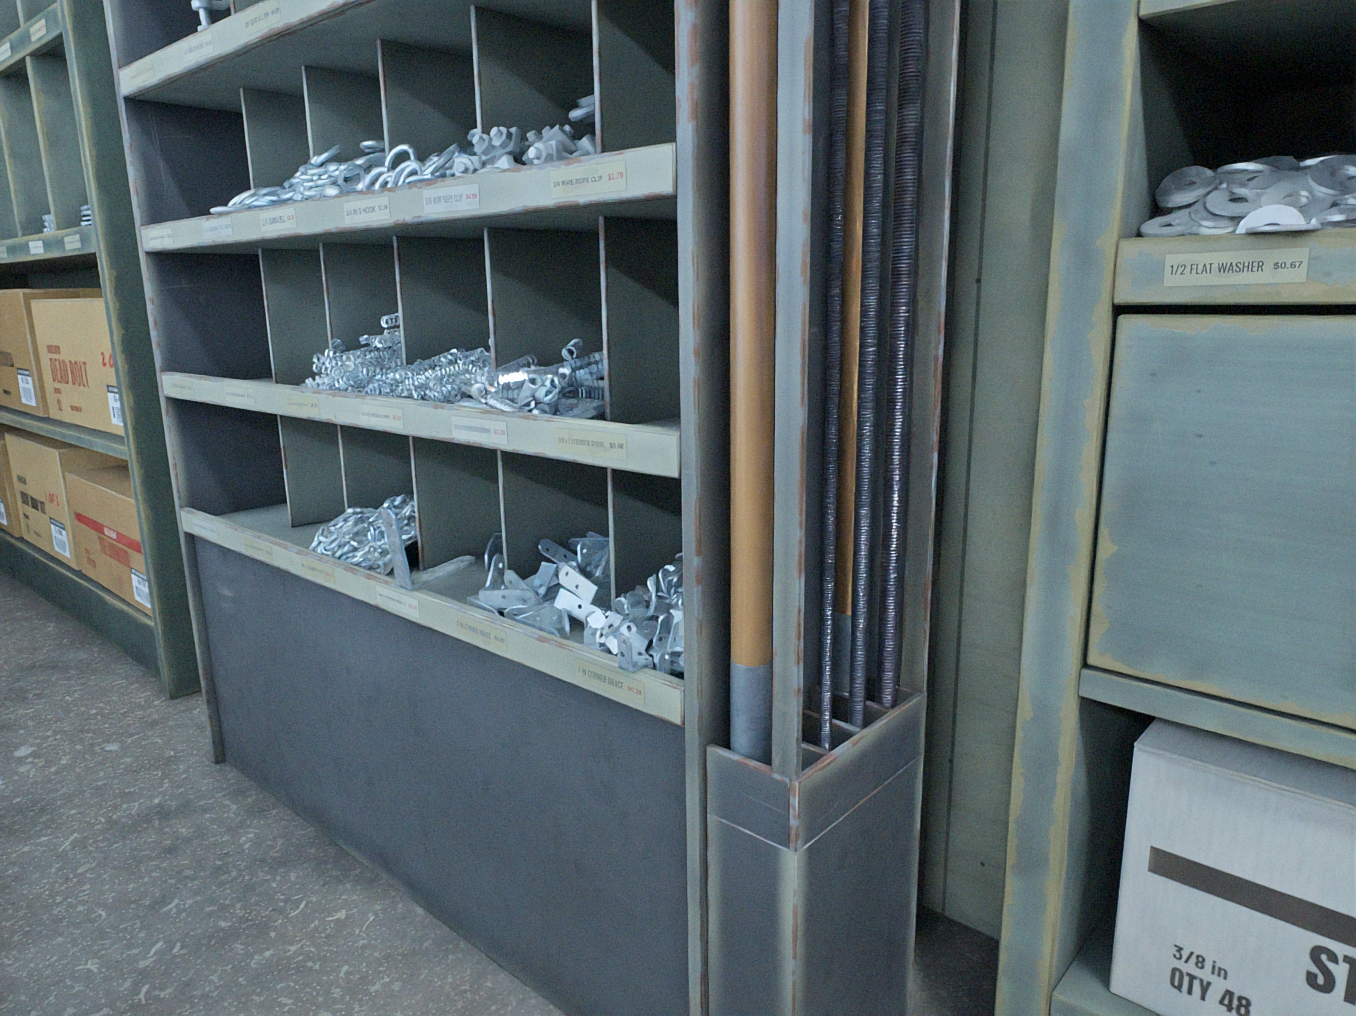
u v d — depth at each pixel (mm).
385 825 974
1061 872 656
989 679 848
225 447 1205
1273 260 505
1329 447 506
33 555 1948
